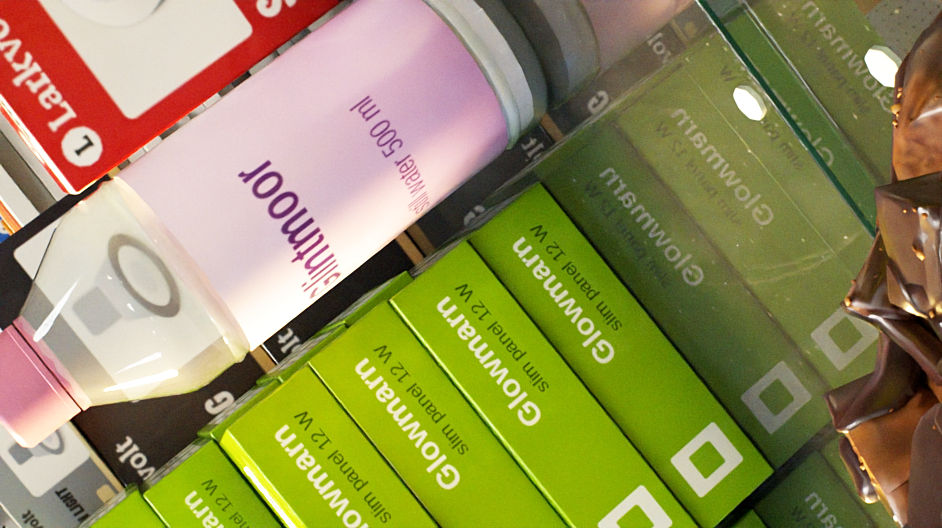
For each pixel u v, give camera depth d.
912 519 0.188
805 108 0.393
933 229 0.184
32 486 0.720
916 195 0.187
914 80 0.217
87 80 0.559
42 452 0.722
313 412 0.532
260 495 0.636
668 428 0.556
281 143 0.457
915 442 0.188
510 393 0.544
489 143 0.489
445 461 0.539
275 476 0.526
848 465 0.227
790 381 0.522
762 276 0.483
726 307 0.525
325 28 0.484
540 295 0.555
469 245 0.551
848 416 0.214
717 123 0.439
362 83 0.465
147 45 0.566
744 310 0.514
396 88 0.466
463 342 0.544
